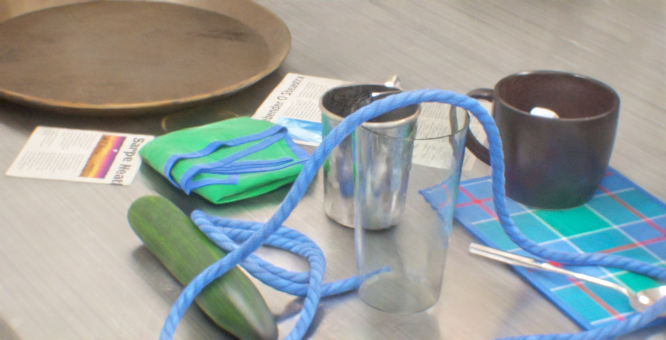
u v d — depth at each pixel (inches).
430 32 59.59
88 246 42.69
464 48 57.92
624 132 51.26
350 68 55.87
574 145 44.04
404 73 55.63
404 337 38.93
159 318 39.31
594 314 40.07
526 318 40.03
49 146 48.52
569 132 43.81
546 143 44.04
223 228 42.52
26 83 53.08
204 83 53.71
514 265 42.34
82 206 44.92
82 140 49.03
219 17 60.02
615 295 41.03
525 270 42.11
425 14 59.60
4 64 54.61
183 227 40.87
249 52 56.65
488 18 56.21
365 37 58.91
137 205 42.43
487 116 38.27
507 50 55.68
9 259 41.84
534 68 54.58
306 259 42.49
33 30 57.89
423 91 37.21
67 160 47.69
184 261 39.78
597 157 44.67
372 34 59.25
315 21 60.36
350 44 58.15
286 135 49.35
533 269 41.90
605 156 45.00
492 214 45.16
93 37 57.45
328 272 41.87
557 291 41.11
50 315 39.24
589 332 38.75
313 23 60.14
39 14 59.53
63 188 45.96
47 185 46.10
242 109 52.00
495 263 42.71
